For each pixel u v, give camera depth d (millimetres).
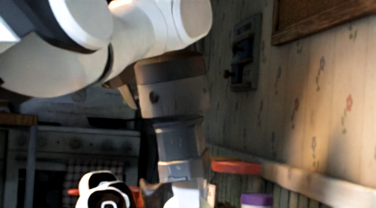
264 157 1503
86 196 939
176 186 888
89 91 4762
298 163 1260
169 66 866
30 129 2388
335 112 1088
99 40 642
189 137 870
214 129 2120
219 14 2166
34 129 2386
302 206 1193
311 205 1145
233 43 1781
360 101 991
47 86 678
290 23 1341
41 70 657
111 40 712
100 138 4197
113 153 4205
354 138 1004
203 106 884
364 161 962
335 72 1100
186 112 871
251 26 1650
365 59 983
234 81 1745
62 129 4166
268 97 1503
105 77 724
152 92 879
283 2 1402
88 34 630
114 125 4546
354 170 996
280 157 1379
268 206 1166
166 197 3239
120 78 1201
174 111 869
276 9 1429
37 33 602
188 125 873
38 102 4724
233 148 1827
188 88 872
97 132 4190
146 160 4441
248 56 1626
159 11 809
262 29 1598
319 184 1069
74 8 629
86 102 4759
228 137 1901
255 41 1609
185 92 870
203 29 875
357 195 918
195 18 856
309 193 1114
